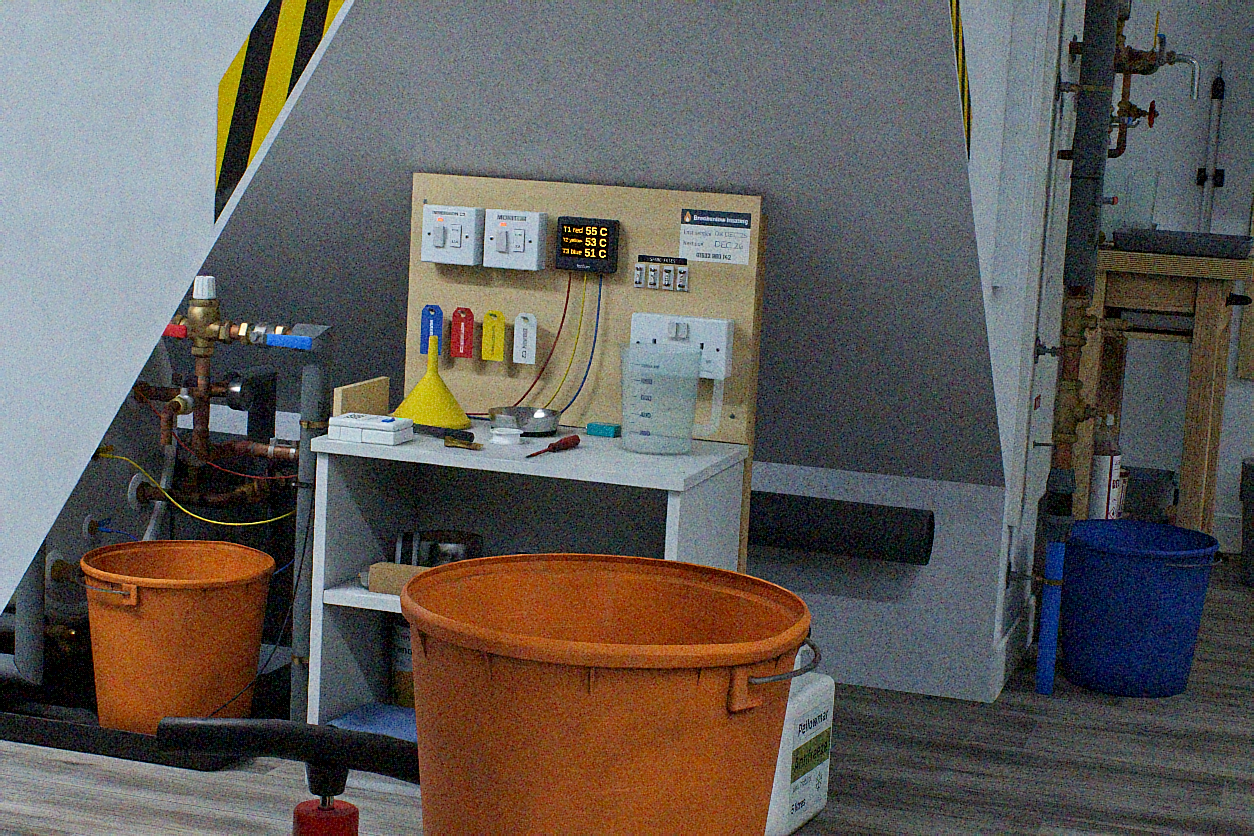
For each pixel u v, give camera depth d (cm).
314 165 347.6
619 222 330.3
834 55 296.5
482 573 143.6
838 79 300.4
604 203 331.0
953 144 306.3
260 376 387.9
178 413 325.4
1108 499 432.2
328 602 315.7
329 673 320.4
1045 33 373.3
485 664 125.4
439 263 340.1
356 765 152.7
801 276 341.7
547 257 334.7
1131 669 393.5
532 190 334.2
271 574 334.1
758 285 327.3
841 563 390.7
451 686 127.6
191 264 102.3
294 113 337.0
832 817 318.9
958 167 310.3
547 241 334.4
